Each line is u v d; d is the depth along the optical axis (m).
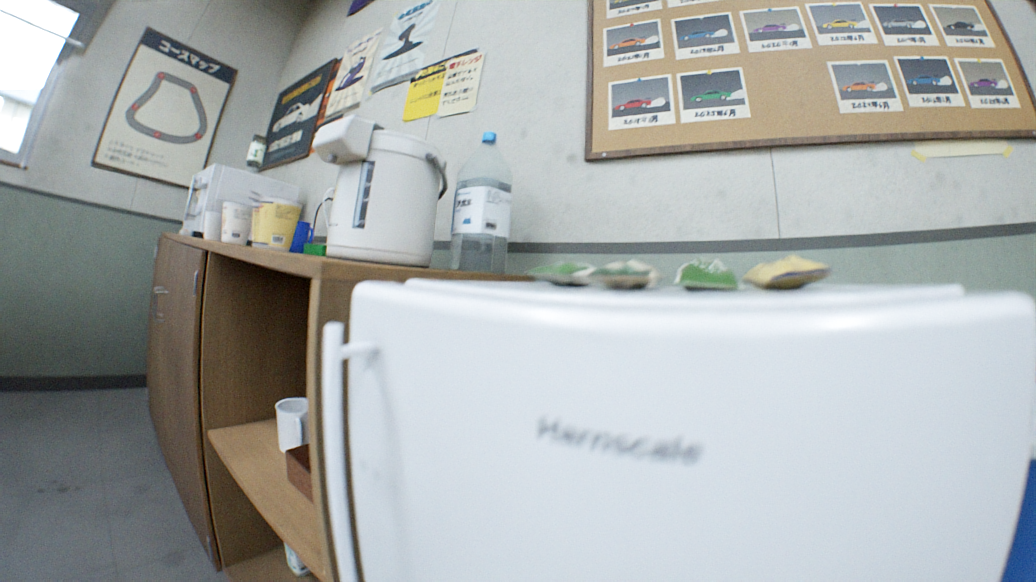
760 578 0.100
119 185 0.895
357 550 0.239
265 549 0.410
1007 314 0.086
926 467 0.086
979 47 0.418
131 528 0.289
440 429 0.187
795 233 0.542
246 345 0.526
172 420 0.478
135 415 0.677
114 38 0.799
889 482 0.092
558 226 0.726
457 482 0.173
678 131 0.661
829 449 0.109
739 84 0.631
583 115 0.766
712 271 0.356
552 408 0.164
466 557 0.157
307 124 1.332
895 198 0.474
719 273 0.350
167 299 0.604
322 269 0.283
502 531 0.154
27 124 0.499
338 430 0.175
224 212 0.641
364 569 0.183
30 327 0.455
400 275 0.379
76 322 0.648
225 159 1.441
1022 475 0.060
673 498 0.129
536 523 0.149
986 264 0.370
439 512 0.172
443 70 1.004
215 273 0.487
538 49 0.869
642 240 0.651
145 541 0.285
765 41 0.626
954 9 0.451
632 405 0.150
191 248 0.516
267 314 0.585
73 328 0.630
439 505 0.174
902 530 0.080
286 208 0.565
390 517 0.185
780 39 0.614
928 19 0.478
